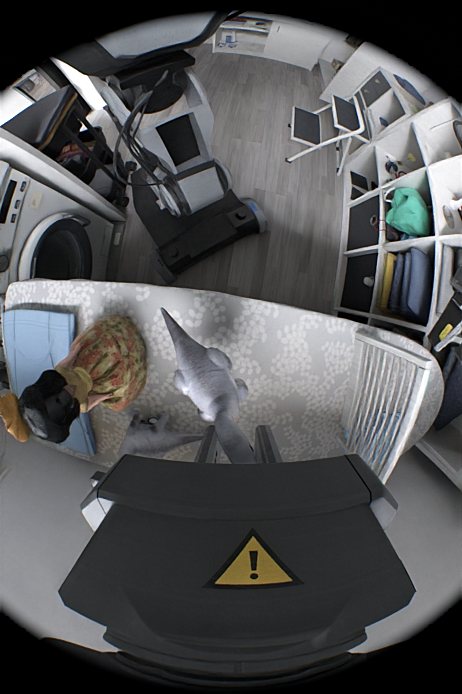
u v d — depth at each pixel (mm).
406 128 288
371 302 867
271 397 324
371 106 387
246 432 340
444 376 429
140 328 283
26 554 109
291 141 860
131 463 65
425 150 272
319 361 311
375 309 815
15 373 257
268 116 785
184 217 863
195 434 314
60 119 207
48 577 95
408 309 639
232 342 296
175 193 440
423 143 258
